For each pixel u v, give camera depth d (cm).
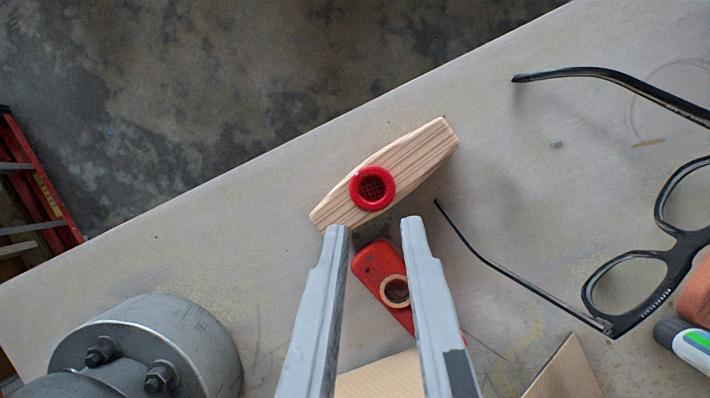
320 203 20.6
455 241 21.6
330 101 115.3
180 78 120.5
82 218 136.4
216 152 123.9
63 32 122.9
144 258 24.8
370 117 20.9
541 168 20.2
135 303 23.1
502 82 19.6
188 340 21.4
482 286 21.9
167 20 117.3
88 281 25.8
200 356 21.3
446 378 7.6
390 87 112.0
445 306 9.6
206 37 116.6
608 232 20.3
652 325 21.0
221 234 23.6
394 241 22.1
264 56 115.3
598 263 20.7
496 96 19.7
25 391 16.4
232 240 23.6
